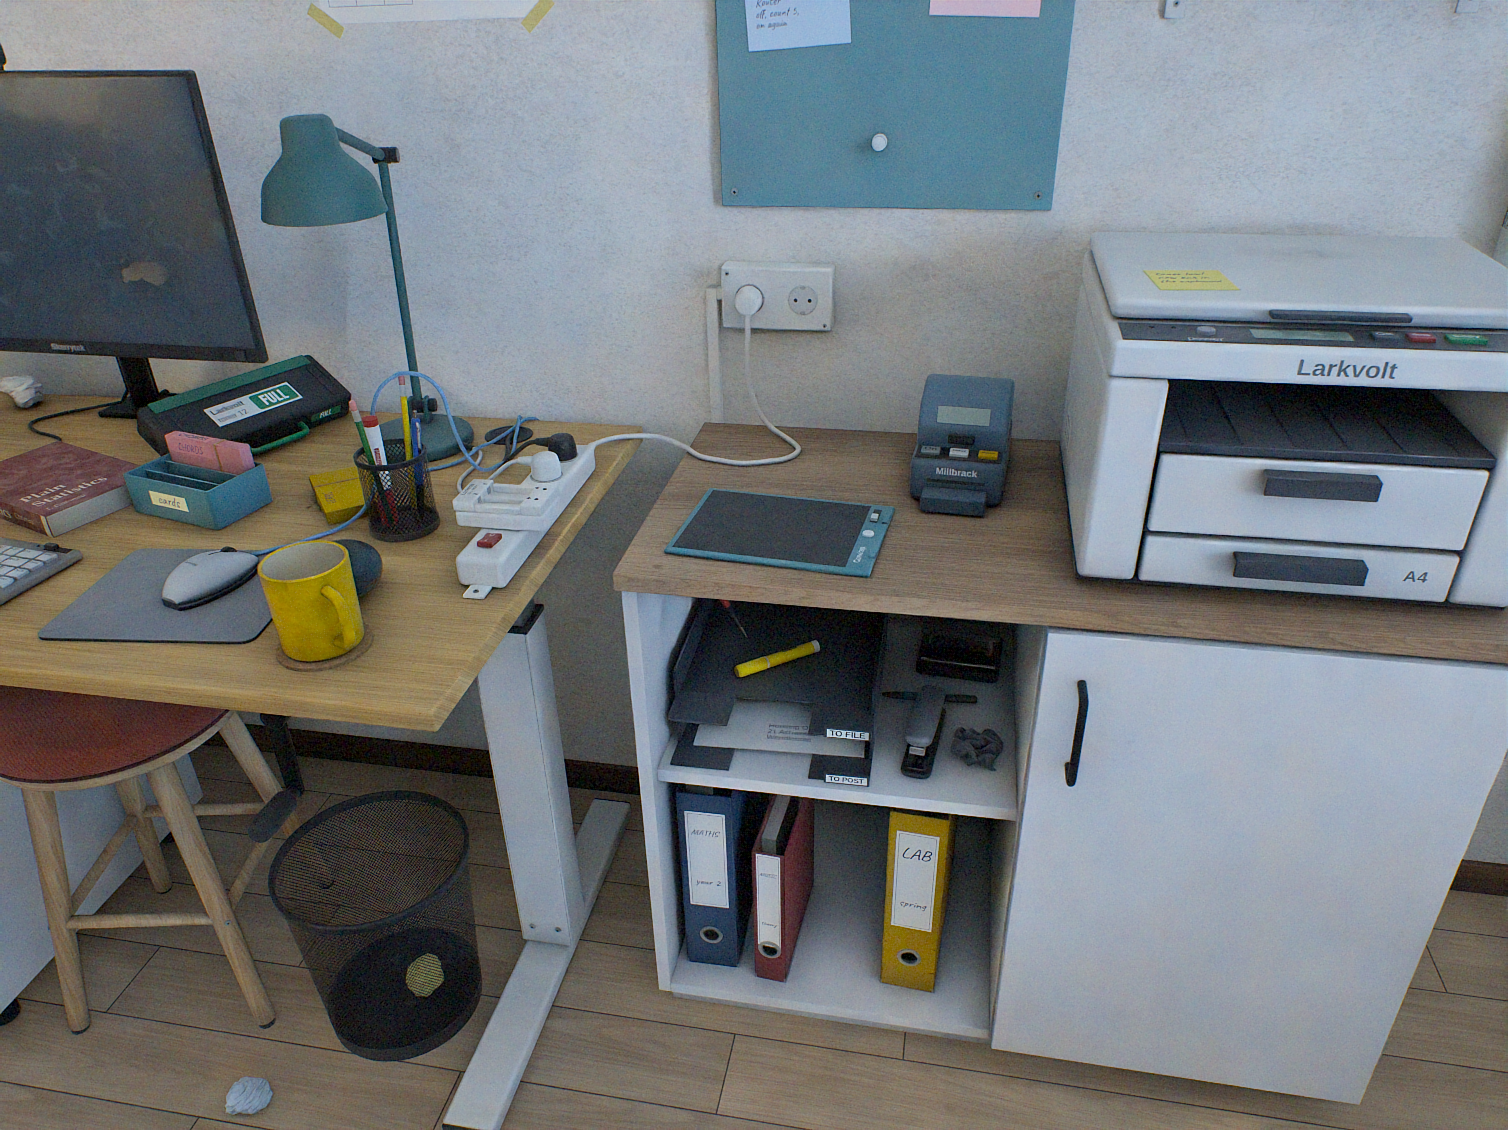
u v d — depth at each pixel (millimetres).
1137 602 1117
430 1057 1521
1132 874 1255
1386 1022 1293
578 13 1354
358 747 2061
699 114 1386
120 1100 1476
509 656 1374
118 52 1492
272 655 1069
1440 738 1092
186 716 1370
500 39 1387
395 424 1540
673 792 1466
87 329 1349
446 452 1478
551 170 1458
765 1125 1422
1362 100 1241
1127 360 1013
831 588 1156
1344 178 1283
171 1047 1546
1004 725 1429
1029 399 1488
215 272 1276
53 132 1227
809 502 1322
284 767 1128
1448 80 1216
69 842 1635
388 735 2046
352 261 1579
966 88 1301
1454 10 1183
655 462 1648
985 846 1757
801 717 1444
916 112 1325
